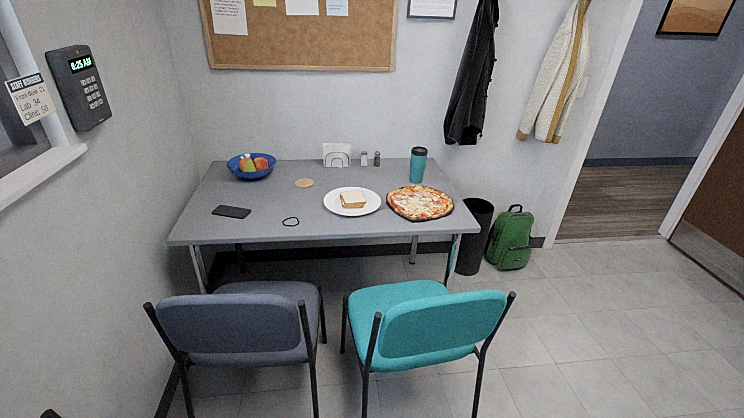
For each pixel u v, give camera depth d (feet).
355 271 7.772
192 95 5.999
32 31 2.917
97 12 3.784
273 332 3.668
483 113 6.202
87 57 3.378
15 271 2.681
